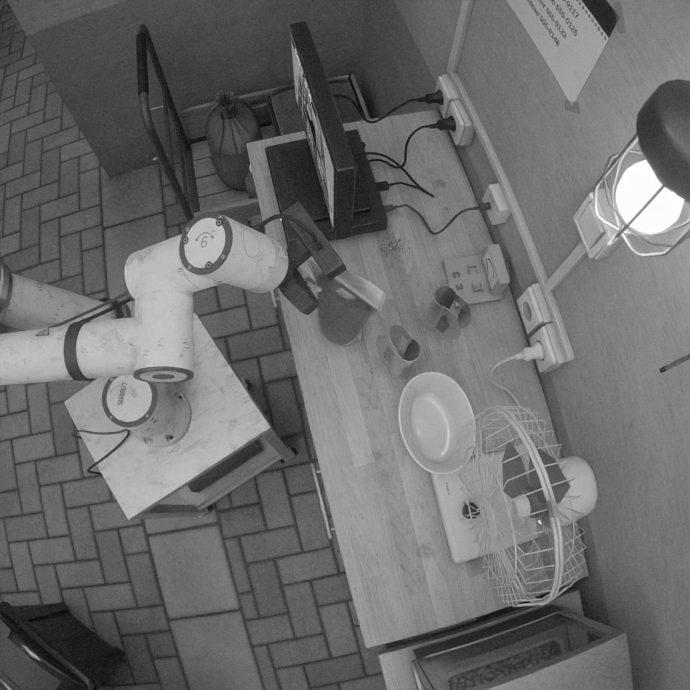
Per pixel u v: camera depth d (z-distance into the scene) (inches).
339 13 69.41
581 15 25.16
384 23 62.53
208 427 48.68
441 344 46.84
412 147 52.28
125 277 28.85
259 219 76.98
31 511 76.45
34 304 34.63
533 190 39.03
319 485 47.00
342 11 69.13
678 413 26.80
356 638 72.06
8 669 51.76
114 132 81.60
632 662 33.94
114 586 73.64
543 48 30.62
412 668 41.14
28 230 89.83
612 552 37.01
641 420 31.00
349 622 72.60
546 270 40.52
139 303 27.86
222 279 27.46
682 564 27.25
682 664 26.62
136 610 72.72
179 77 74.38
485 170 47.00
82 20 57.78
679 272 24.50
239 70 76.46
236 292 86.07
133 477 47.39
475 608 40.77
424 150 52.19
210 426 48.70
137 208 90.46
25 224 90.19
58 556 74.60
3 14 109.21
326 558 75.24
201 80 76.39
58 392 81.77
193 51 70.06
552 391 44.20
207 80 76.75
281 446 62.31
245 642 71.73
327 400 45.60
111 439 48.32
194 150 84.09
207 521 76.66
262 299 85.74
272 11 66.37
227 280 27.74
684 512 26.95
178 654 71.07
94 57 64.86
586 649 28.65
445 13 43.79
